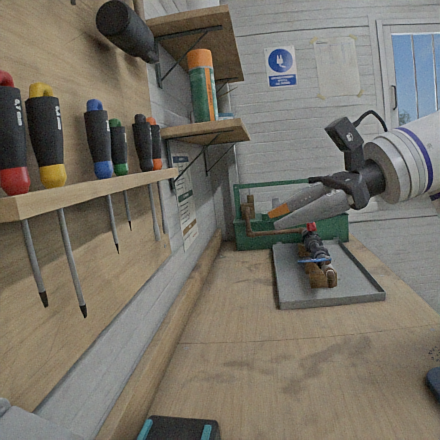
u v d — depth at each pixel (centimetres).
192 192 105.1
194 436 36.1
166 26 66.0
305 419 42.2
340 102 137.7
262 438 39.8
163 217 59.5
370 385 46.9
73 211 34.1
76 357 31.3
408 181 34.6
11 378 21.9
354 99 136.6
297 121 142.1
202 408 47.0
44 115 24.7
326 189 41.8
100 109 36.0
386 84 132.0
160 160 56.9
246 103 142.4
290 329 68.1
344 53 131.7
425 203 144.5
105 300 39.4
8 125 20.2
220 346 64.7
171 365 59.3
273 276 100.3
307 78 136.8
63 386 31.1
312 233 103.6
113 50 45.5
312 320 70.6
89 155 38.2
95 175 39.6
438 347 52.6
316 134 142.6
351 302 75.2
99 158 35.9
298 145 144.8
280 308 77.6
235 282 99.0
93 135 34.9
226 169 150.5
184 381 54.2
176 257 81.0
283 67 136.4
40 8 27.7
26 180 22.2
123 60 49.4
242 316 76.7
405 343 56.0
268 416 43.9
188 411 46.5
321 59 133.6
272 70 137.2
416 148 33.6
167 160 80.1
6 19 23.3
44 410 27.4
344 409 42.9
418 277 154.1
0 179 21.2
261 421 43.0
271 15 130.8
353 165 37.4
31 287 26.0
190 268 94.5
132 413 41.3
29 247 23.3
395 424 38.2
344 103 137.6
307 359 56.7
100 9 35.3
